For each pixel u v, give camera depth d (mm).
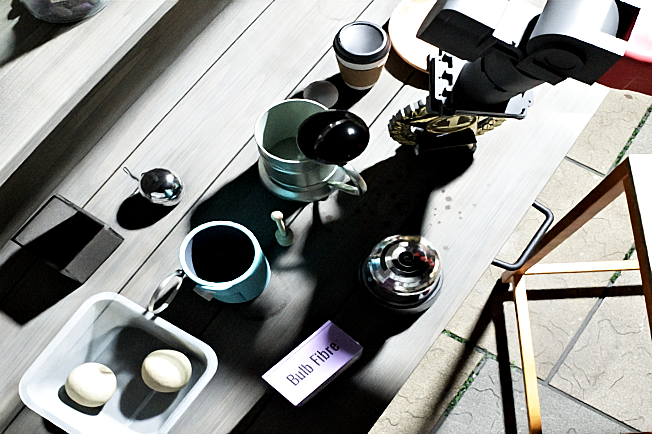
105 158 915
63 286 862
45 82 590
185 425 804
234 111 930
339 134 754
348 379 814
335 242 867
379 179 892
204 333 837
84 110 849
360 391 810
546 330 1670
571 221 1160
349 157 755
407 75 938
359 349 697
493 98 669
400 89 938
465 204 877
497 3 570
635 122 1835
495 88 644
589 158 1807
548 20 527
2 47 604
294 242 869
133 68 883
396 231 869
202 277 840
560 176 1793
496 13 568
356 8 975
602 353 1648
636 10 526
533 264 1482
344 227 873
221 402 811
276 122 837
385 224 872
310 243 868
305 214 880
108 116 905
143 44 868
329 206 883
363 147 759
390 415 1622
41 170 850
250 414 806
